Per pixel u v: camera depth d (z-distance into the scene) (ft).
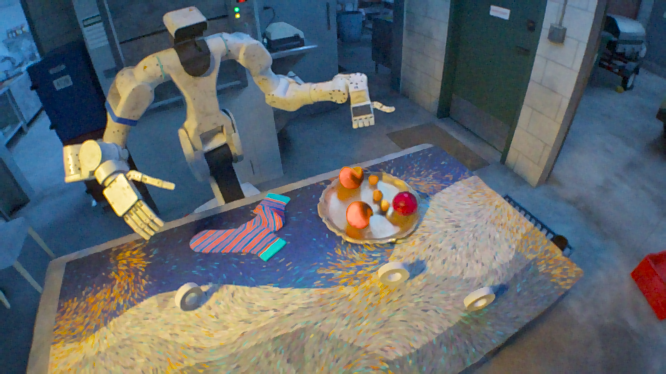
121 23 4.757
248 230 2.890
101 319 2.166
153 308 2.283
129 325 2.146
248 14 5.551
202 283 2.488
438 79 9.851
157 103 5.924
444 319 2.144
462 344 1.974
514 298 2.203
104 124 6.237
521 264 2.446
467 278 2.402
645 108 11.702
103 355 1.919
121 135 3.060
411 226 2.823
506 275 2.380
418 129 9.885
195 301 2.283
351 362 1.950
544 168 7.070
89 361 1.863
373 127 10.148
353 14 17.349
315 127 10.315
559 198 7.098
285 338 2.107
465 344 1.971
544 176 7.358
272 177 8.232
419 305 2.257
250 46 3.437
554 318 4.687
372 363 1.935
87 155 2.161
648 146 8.919
